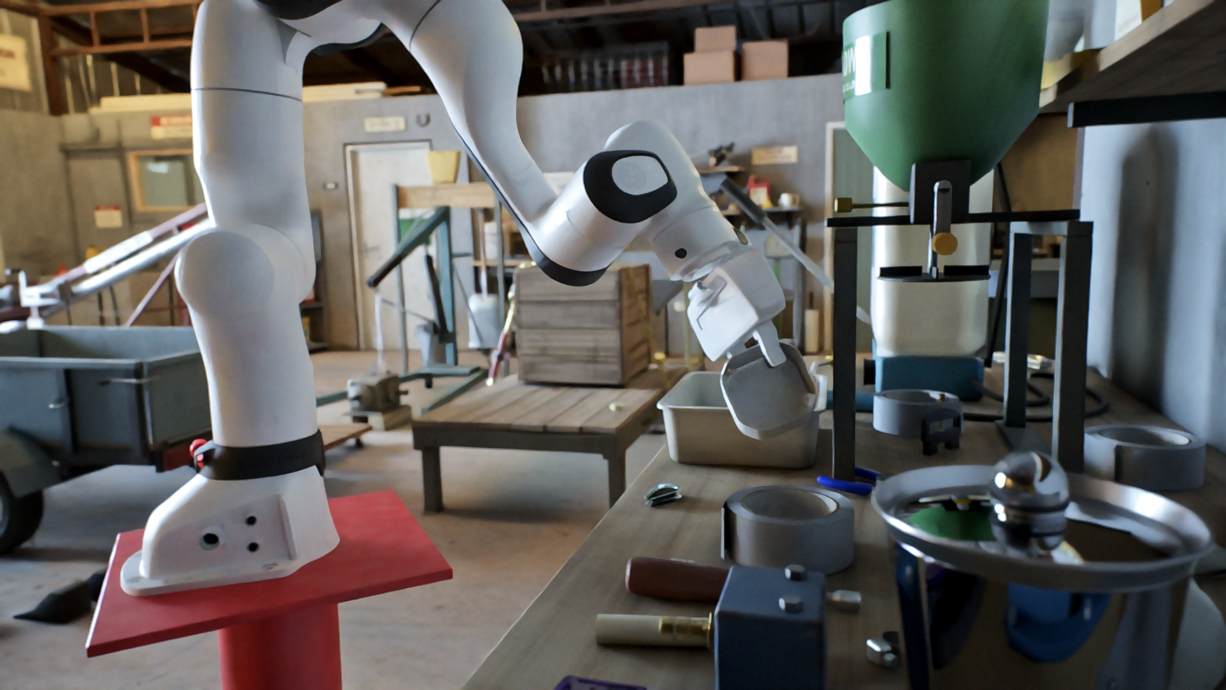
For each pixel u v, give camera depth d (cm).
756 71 786.0
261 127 93.0
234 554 96.3
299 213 101.0
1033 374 156.1
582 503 370.9
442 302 607.6
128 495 405.8
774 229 174.9
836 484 91.6
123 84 1011.7
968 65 91.2
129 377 318.9
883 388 139.3
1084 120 108.8
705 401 125.9
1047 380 153.3
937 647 41.8
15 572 318.4
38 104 912.3
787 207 748.0
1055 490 42.1
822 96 756.5
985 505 45.0
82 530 360.2
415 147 826.8
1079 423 87.8
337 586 92.5
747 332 92.1
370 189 849.1
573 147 823.0
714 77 790.1
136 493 408.4
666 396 109.2
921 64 92.5
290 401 98.0
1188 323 117.4
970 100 91.8
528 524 346.8
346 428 476.4
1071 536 40.9
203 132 92.9
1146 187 135.0
